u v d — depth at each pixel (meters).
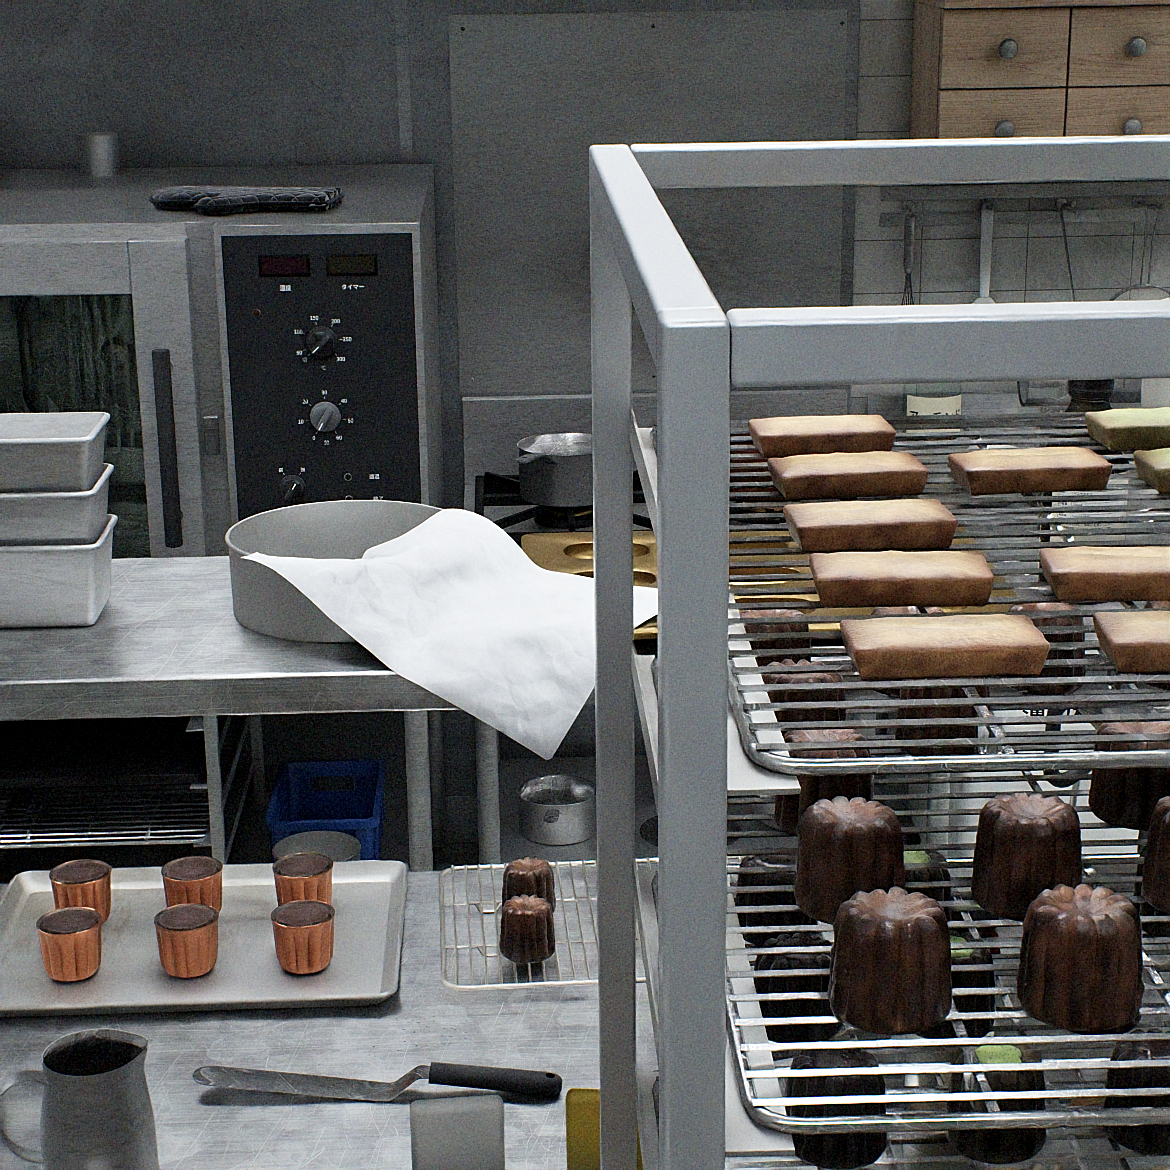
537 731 1.511
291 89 4.039
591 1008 2.003
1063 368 0.796
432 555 1.587
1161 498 1.218
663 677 0.825
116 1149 1.693
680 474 0.801
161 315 3.310
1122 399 4.240
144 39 4.004
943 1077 1.684
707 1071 0.872
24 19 3.985
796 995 0.993
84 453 1.585
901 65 4.072
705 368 0.790
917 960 0.947
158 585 1.727
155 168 4.015
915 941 0.946
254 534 1.694
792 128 4.094
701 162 1.359
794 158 1.360
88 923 2.059
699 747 0.832
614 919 1.504
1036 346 0.793
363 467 3.387
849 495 1.214
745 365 0.791
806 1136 1.141
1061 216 4.119
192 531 3.408
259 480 3.387
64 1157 1.691
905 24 4.051
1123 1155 1.153
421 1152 1.700
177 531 3.346
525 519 3.858
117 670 1.534
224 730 3.800
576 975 2.066
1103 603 1.655
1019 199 4.152
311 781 4.433
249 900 2.229
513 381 4.211
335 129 4.063
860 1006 0.956
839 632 0.992
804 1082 1.140
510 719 1.512
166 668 1.537
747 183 1.364
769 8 4.033
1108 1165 1.747
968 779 1.237
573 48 4.037
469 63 4.037
